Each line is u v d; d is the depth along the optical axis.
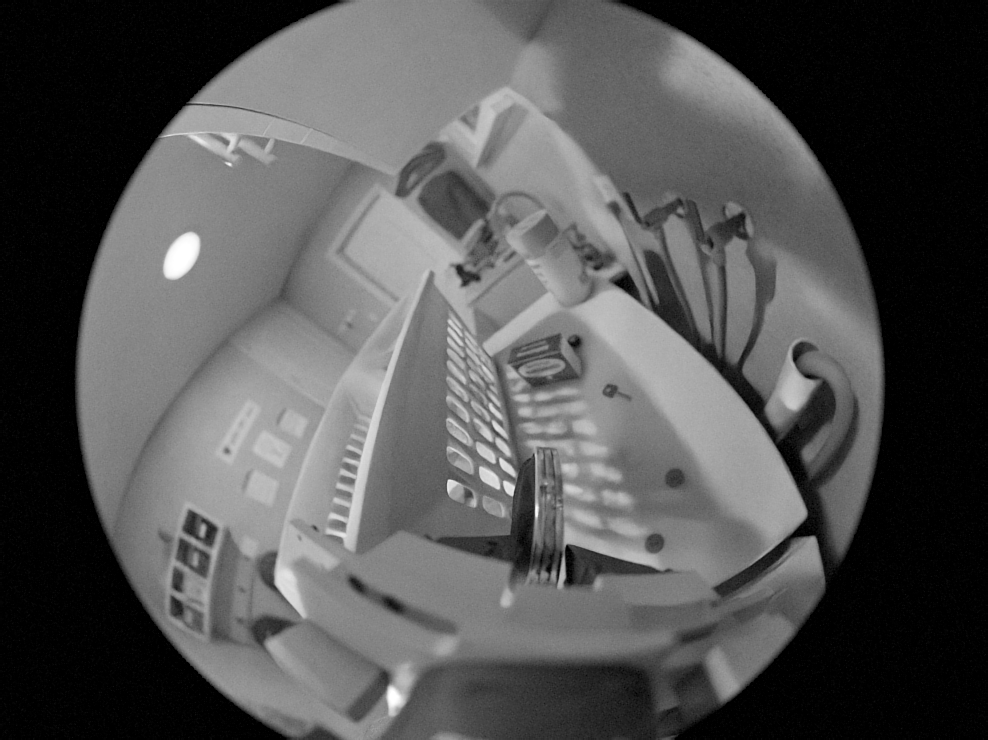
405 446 0.169
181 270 0.447
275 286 1.911
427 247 2.209
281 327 2.057
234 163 0.061
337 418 0.535
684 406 0.224
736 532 0.106
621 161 0.233
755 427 0.138
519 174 0.690
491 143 0.564
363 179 1.542
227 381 1.295
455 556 0.063
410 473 0.157
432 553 0.063
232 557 0.679
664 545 0.161
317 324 2.539
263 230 1.044
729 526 0.116
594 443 0.298
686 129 0.081
